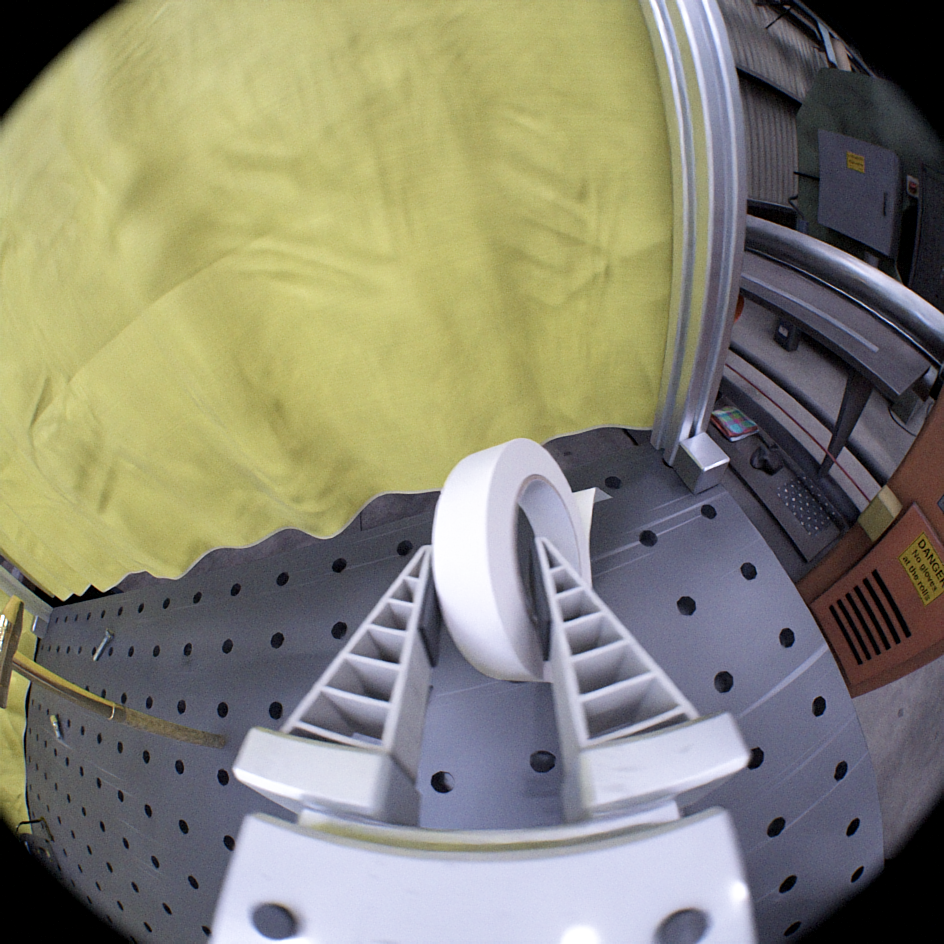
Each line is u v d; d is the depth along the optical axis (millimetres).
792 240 471
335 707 59
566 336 210
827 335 313
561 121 113
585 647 73
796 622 129
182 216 99
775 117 1173
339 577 227
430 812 116
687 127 87
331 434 220
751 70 768
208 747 134
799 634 123
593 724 56
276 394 181
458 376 198
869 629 331
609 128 113
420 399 201
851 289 369
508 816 109
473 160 122
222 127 78
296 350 176
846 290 388
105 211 71
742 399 772
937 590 162
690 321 157
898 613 255
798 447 611
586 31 68
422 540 236
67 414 137
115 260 96
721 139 78
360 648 70
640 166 125
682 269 145
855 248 969
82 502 173
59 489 161
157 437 175
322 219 123
